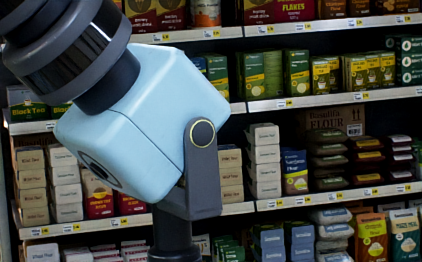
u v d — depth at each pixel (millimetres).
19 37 939
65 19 926
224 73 4199
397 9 4346
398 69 4468
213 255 4527
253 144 4246
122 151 959
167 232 1052
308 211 4455
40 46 923
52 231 4029
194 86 991
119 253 4694
